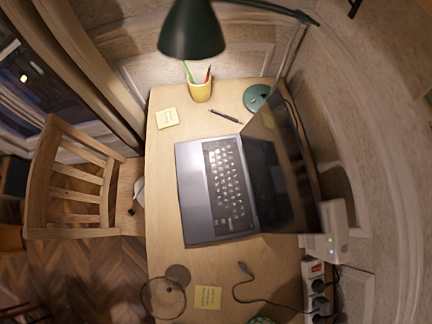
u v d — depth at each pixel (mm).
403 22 134
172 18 206
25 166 1048
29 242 1043
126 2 322
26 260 969
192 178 494
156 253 433
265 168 408
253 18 412
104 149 680
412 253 155
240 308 372
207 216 456
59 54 301
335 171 433
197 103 604
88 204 1200
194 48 233
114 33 395
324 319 289
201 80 585
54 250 1043
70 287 935
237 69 619
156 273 412
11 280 838
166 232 454
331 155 447
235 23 435
